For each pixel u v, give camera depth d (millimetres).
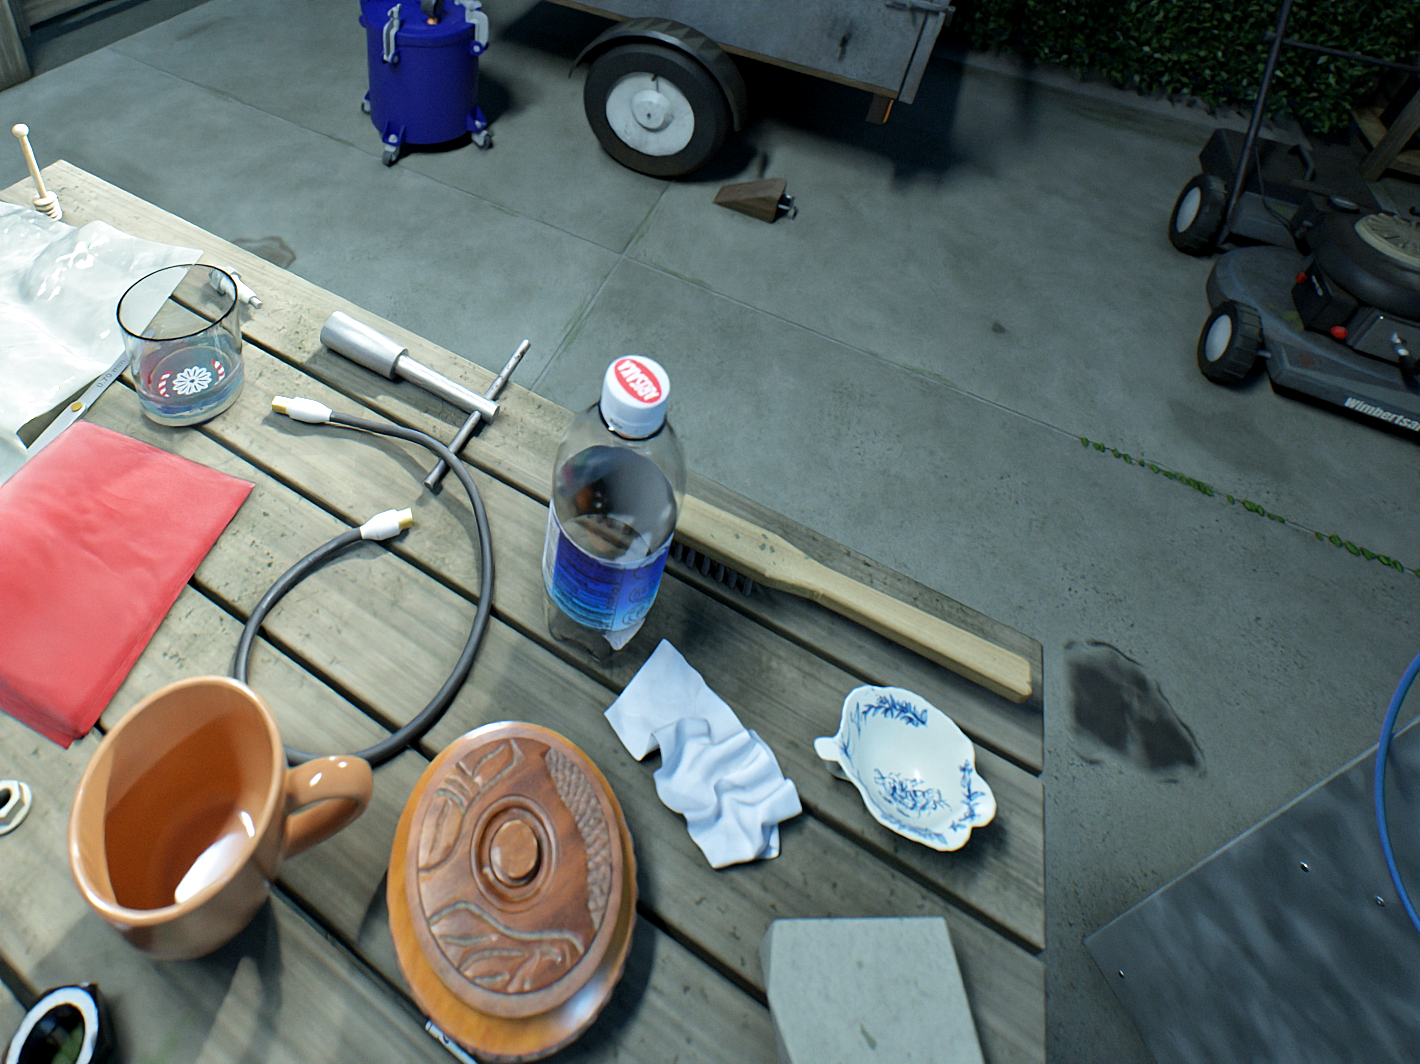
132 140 2177
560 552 440
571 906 353
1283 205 1954
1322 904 698
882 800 427
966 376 1660
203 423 606
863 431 1530
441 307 1732
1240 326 1613
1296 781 1094
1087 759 1101
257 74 2513
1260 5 2450
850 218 2083
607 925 352
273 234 1895
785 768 445
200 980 364
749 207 2051
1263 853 741
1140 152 2446
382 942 378
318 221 1944
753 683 480
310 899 389
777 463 1460
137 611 488
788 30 1910
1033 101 2678
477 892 355
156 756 387
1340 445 1572
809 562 505
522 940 343
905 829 400
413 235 1923
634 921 367
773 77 2707
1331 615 1289
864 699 450
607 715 454
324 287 1761
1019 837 426
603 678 481
